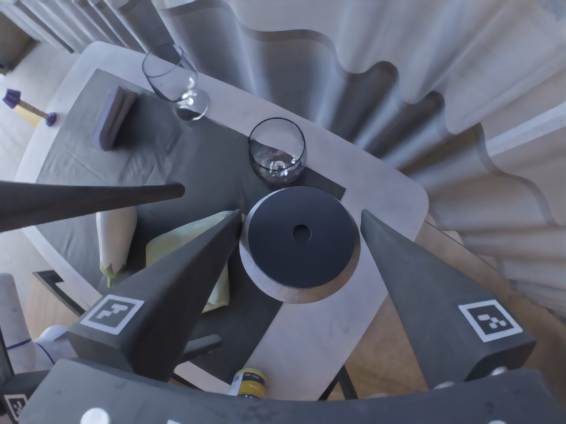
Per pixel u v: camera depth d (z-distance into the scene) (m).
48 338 0.439
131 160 0.442
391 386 1.059
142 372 0.051
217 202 0.427
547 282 0.670
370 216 0.142
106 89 0.462
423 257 0.085
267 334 0.404
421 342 0.066
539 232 0.557
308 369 0.395
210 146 0.436
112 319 0.054
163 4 0.567
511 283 0.988
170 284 0.074
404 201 0.414
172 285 0.074
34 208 0.085
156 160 0.439
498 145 0.397
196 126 0.441
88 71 0.473
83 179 0.444
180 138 0.440
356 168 0.423
